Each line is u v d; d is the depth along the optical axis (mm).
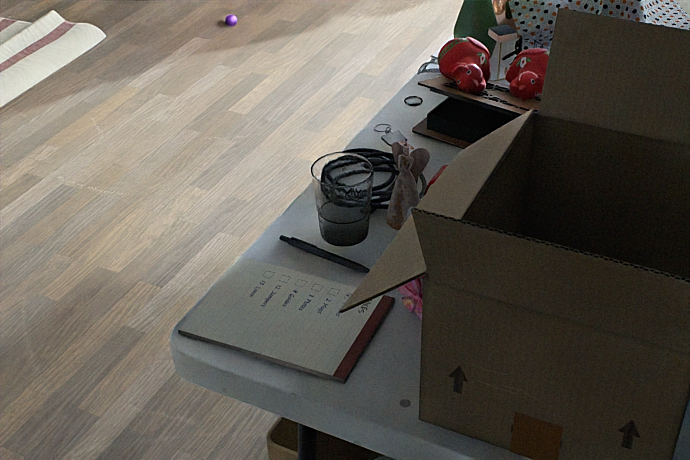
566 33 1111
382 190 1365
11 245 2506
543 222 1229
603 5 1692
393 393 1052
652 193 1139
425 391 991
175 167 2793
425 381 983
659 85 1084
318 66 3286
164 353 2177
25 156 2852
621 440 910
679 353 827
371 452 1841
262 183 2720
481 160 1107
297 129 2955
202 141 2906
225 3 3717
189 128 2968
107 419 2021
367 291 978
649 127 1100
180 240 2513
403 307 1165
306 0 3729
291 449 1538
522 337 893
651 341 830
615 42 1091
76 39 3384
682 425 1010
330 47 3401
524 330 888
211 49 3401
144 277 2394
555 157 1170
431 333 942
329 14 3623
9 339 2221
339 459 1743
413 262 954
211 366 1094
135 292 2348
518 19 1671
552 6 1644
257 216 2594
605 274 764
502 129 1162
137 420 2017
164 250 2480
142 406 2049
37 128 2981
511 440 972
